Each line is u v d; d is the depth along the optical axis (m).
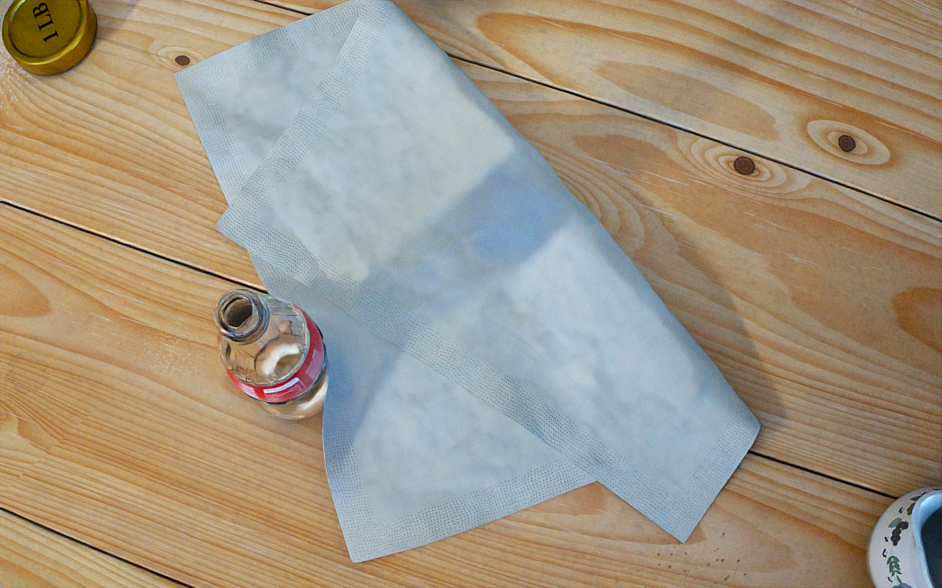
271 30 0.702
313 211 0.674
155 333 0.659
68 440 0.645
